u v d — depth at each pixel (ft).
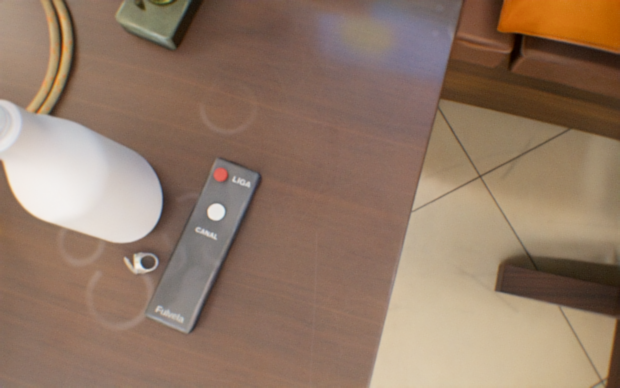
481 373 3.820
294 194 1.554
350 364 1.470
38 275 1.516
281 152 1.576
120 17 1.561
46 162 1.061
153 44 1.637
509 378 3.813
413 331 3.872
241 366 1.471
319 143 1.580
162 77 1.618
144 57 1.630
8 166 1.056
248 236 1.533
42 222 1.543
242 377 1.466
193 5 1.604
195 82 1.615
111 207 1.222
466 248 3.975
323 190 1.555
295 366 1.470
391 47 1.632
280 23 1.647
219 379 1.465
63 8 1.632
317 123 1.591
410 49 1.630
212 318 1.493
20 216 1.546
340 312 1.494
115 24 1.649
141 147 1.580
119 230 1.345
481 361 3.835
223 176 1.498
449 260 3.960
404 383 3.811
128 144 1.582
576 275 3.937
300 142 1.581
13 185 1.106
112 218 1.260
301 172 1.565
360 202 1.549
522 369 3.824
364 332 1.485
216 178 1.497
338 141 1.581
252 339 1.483
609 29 2.411
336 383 1.462
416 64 1.622
